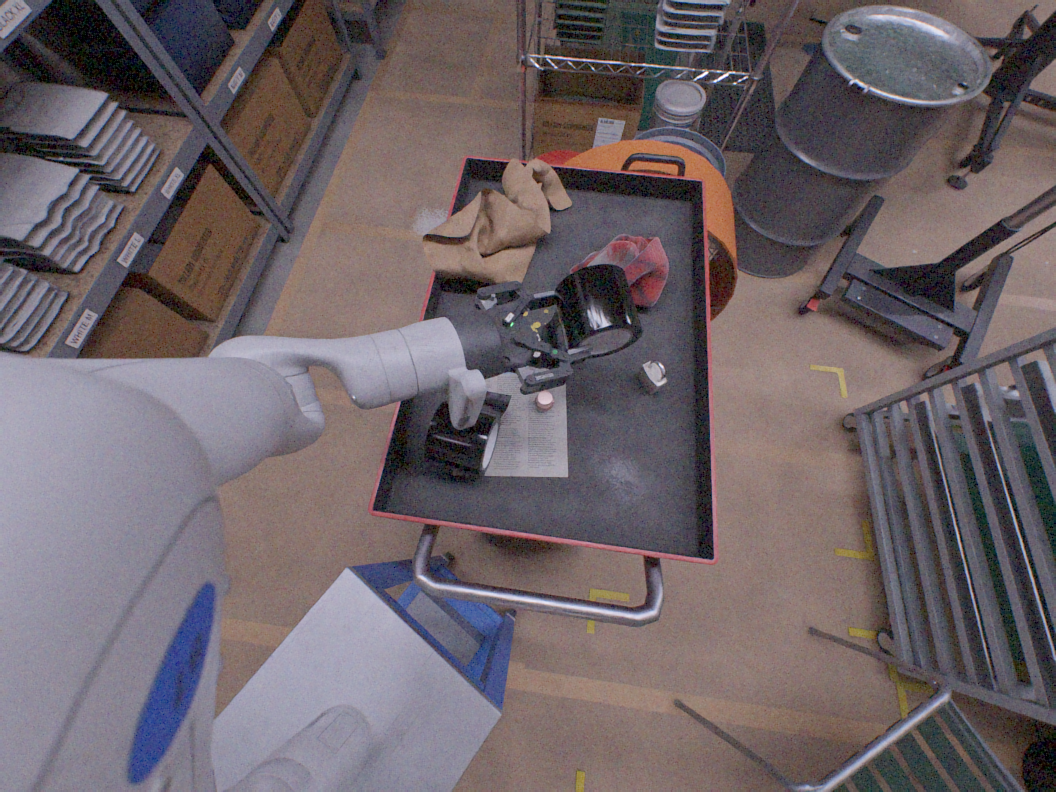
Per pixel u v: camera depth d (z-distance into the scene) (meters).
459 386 0.351
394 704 0.532
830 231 1.495
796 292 1.706
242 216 1.583
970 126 2.083
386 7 2.475
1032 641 0.881
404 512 0.535
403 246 1.796
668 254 0.692
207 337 1.486
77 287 1.067
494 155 2.006
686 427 0.579
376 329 1.640
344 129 2.075
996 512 0.980
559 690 1.190
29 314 0.970
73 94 1.067
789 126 1.294
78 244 1.070
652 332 0.636
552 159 1.402
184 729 0.068
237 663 1.215
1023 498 0.914
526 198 0.654
